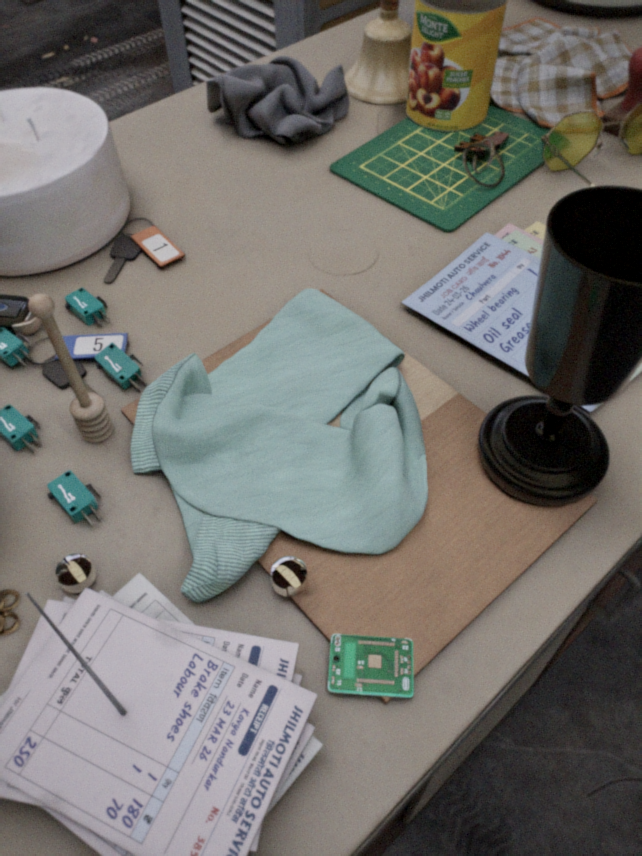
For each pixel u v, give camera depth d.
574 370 0.319
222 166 0.613
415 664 0.342
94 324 0.495
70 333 0.489
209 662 0.322
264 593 0.370
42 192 0.480
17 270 0.518
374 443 0.384
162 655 0.325
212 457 0.407
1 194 0.472
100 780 0.293
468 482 0.406
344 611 0.359
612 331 0.292
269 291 0.514
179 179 0.602
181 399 0.409
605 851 1.069
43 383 0.461
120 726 0.306
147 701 0.312
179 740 0.302
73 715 0.309
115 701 0.294
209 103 0.638
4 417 0.431
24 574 0.378
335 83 0.630
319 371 0.443
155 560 0.382
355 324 0.458
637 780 1.129
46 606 0.342
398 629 0.353
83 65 2.620
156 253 0.532
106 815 0.285
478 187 0.585
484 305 0.493
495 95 0.681
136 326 0.493
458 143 0.626
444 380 0.460
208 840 0.279
